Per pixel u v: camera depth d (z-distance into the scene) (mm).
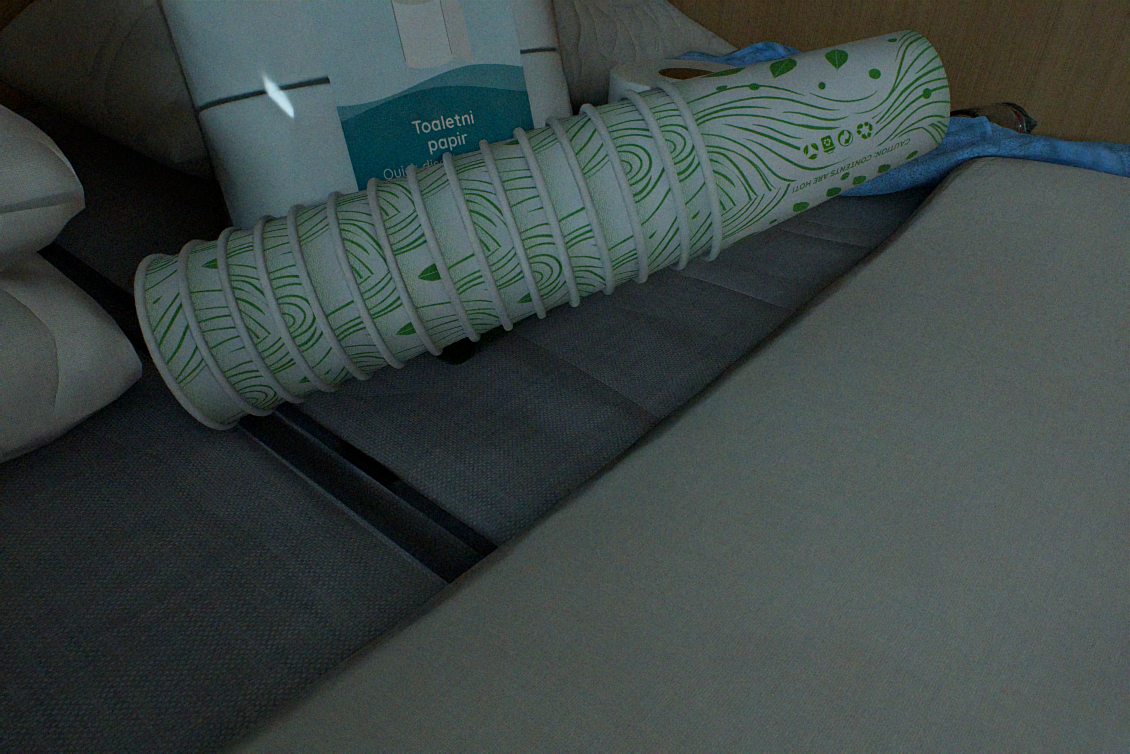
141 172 613
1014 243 458
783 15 864
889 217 588
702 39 784
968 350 355
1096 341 368
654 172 304
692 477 292
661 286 469
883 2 794
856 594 235
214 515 296
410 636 234
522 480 323
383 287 303
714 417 330
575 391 376
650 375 388
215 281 303
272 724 209
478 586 252
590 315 437
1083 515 271
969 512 266
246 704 230
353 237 303
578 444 343
